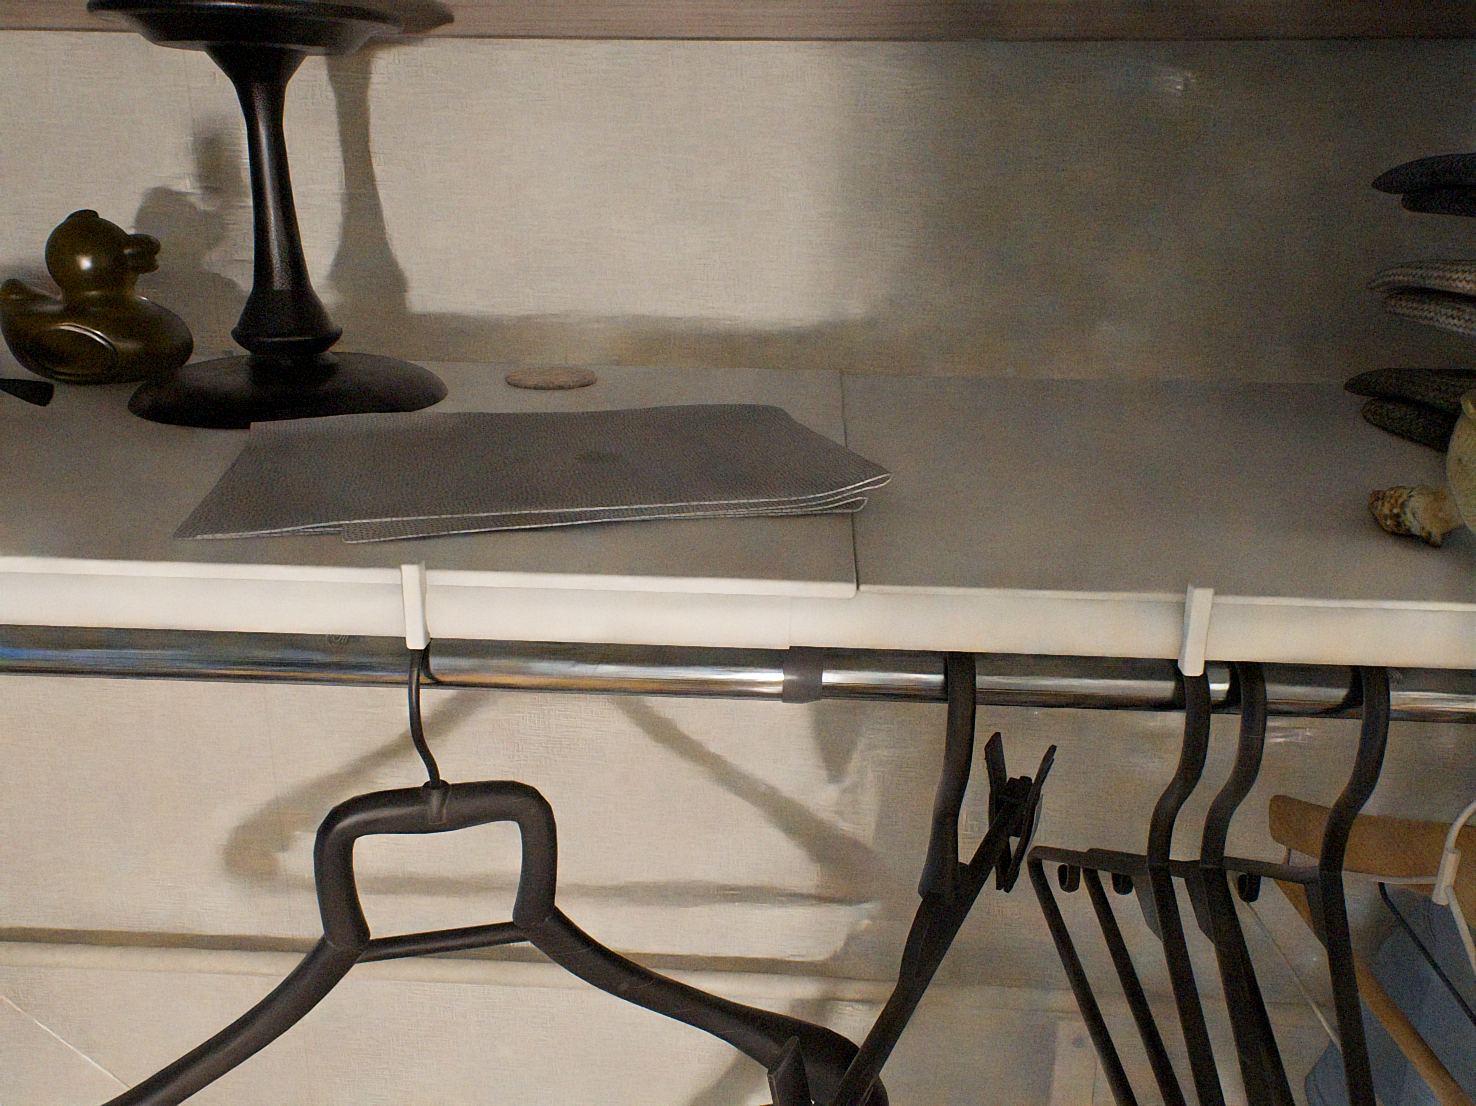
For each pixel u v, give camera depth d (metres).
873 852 0.876
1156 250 0.737
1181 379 0.760
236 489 0.459
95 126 0.753
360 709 0.866
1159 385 0.707
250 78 0.578
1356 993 0.491
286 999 0.546
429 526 0.415
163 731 0.881
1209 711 0.481
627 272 0.760
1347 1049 0.477
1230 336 0.750
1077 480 0.502
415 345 0.783
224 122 0.748
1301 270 0.736
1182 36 0.672
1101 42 0.704
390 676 0.511
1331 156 0.715
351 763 0.880
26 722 0.885
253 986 0.945
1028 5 0.671
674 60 0.721
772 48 0.716
